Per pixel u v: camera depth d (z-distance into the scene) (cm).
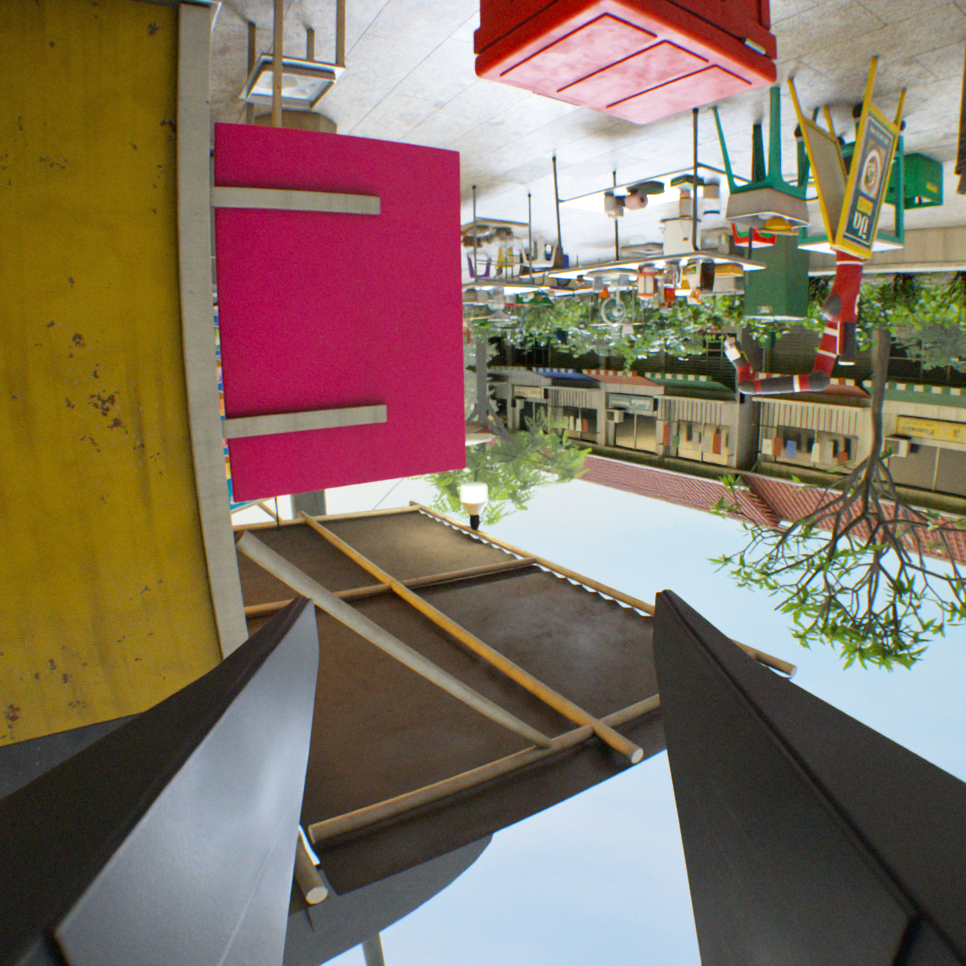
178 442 57.7
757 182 258.1
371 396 69.1
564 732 104.5
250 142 55.9
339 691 115.8
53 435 50.6
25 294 46.9
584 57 119.6
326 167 60.9
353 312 66.0
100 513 54.3
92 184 48.2
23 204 45.2
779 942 5.6
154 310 54.0
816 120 250.3
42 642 52.4
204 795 6.2
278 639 8.8
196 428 57.3
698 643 8.5
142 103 49.0
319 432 66.4
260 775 7.8
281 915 7.9
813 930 5.0
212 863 6.2
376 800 84.8
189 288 54.4
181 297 54.3
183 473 58.5
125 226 50.8
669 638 9.7
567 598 169.8
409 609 160.1
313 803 83.4
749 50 118.8
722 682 7.6
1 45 41.3
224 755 6.8
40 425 49.7
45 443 50.3
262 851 7.6
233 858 6.7
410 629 147.0
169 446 57.2
